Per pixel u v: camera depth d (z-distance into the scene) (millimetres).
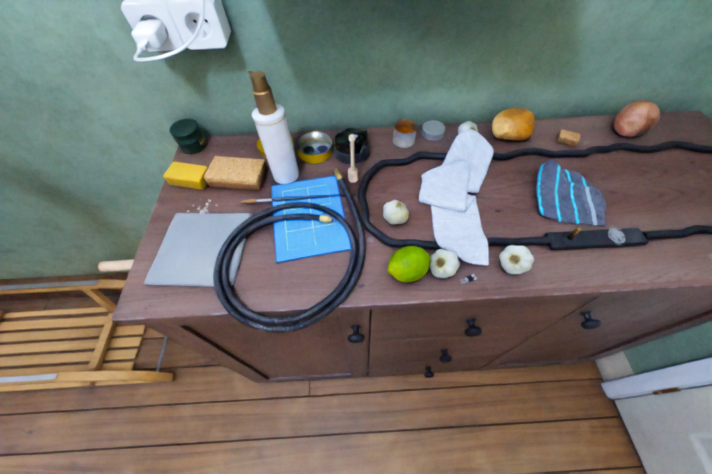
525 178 637
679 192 608
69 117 691
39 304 1409
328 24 564
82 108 675
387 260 540
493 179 637
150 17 515
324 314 482
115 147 766
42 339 1309
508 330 710
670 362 929
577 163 657
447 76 658
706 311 695
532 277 517
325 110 711
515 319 642
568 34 600
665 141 687
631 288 503
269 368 964
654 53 640
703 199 598
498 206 599
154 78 629
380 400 1170
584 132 709
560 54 632
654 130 708
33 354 1289
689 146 662
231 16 546
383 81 660
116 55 589
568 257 536
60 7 522
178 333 602
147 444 1110
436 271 503
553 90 699
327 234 568
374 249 553
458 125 732
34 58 586
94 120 701
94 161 799
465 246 532
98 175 839
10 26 541
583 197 592
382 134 720
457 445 1089
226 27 543
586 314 620
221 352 740
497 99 710
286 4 535
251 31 567
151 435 1125
